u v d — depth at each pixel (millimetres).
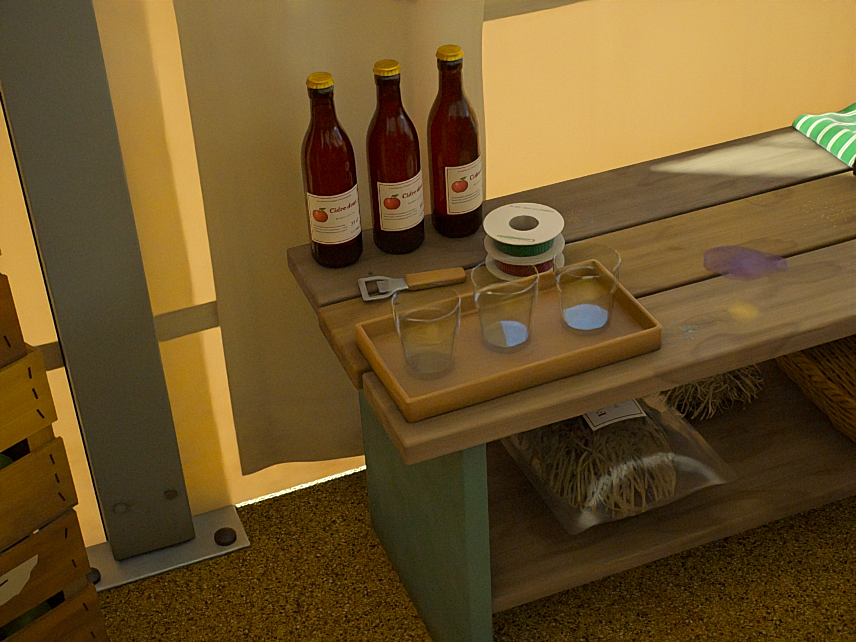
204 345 1848
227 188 1725
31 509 1410
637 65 1881
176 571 1909
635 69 1883
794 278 1597
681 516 1701
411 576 1806
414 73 1703
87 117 1571
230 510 1992
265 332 1857
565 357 1454
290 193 1741
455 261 1660
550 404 1439
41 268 1697
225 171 1712
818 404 1836
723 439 1811
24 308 1724
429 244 1692
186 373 1860
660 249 1659
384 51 1686
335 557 1916
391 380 1436
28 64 1516
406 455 1404
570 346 1504
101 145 1594
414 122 1738
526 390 1456
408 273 1644
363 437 1866
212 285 1807
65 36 1515
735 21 1904
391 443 1728
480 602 1583
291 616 1832
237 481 1985
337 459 2035
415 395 1448
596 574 1647
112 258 1673
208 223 1745
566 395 1446
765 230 1682
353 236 1641
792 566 1861
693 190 1765
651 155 1967
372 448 1832
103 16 1573
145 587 1887
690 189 1767
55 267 1652
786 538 1904
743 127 2004
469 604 1579
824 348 1947
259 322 1846
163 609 1853
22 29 1494
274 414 1935
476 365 1485
